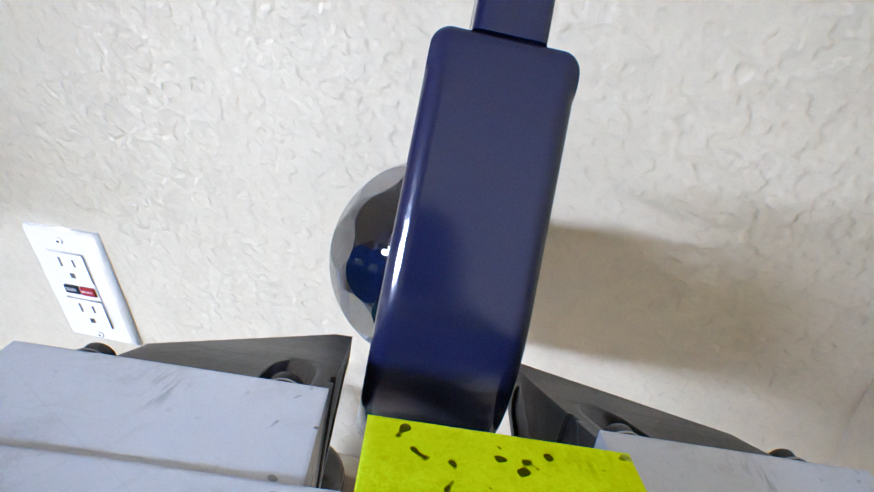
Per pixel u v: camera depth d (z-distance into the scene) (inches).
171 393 3.08
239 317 18.79
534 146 4.68
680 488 3.15
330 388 3.63
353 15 12.53
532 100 4.68
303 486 2.60
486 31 4.73
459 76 4.65
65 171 17.27
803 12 10.41
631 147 12.52
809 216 12.34
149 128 15.60
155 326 20.17
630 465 2.51
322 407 3.21
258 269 17.40
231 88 14.29
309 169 14.98
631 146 12.51
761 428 15.73
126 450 2.65
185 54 14.11
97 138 16.26
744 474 3.37
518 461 2.40
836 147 11.47
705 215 12.91
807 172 11.87
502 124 4.66
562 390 4.95
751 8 10.58
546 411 4.56
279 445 2.87
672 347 15.05
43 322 21.80
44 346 3.24
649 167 12.66
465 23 12.02
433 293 4.61
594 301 14.91
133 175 16.66
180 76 14.48
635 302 14.61
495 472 2.31
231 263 17.55
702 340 14.70
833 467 3.61
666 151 12.37
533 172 4.67
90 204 17.75
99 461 2.51
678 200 12.89
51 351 3.21
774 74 11.06
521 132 4.67
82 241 18.41
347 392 19.42
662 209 13.10
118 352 21.59
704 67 11.31
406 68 12.87
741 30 10.81
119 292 19.53
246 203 16.14
